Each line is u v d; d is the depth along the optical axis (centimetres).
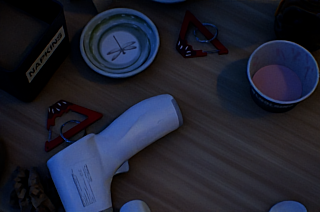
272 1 70.3
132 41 67.2
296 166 61.2
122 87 65.6
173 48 67.7
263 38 68.1
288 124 63.3
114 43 67.1
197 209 59.4
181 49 66.9
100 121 63.8
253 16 69.4
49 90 65.5
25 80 59.6
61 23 60.6
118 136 58.5
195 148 62.3
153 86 65.6
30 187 56.4
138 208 55.0
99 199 56.3
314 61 61.2
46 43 59.7
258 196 59.9
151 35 66.6
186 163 61.5
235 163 61.5
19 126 63.7
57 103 64.1
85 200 55.8
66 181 55.9
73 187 55.8
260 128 63.1
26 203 57.4
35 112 64.4
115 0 70.7
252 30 68.6
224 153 62.0
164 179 60.8
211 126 63.3
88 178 56.3
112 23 67.9
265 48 62.8
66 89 65.5
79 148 56.4
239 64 66.6
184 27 68.1
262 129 63.1
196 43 67.9
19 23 63.7
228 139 62.6
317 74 60.6
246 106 64.3
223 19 69.3
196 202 59.7
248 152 62.0
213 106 64.4
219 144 62.4
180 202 59.7
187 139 62.7
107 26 67.8
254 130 63.1
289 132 62.9
